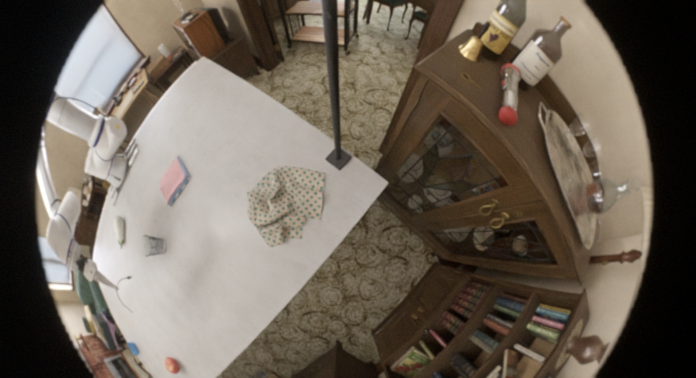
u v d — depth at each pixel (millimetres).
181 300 509
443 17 381
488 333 613
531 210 320
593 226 216
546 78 253
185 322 490
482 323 627
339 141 483
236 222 575
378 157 1570
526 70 241
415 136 505
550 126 279
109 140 380
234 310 517
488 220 508
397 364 800
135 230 555
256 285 538
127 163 595
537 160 262
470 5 284
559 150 267
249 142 629
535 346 335
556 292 310
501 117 263
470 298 790
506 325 484
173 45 1215
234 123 646
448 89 290
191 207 582
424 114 410
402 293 1363
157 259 536
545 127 256
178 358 438
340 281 1383
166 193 582
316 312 1331
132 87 979
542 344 307
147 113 1548
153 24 711
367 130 1617
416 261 1412
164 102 692
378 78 1741
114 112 930
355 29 1757
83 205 745
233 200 589
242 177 604
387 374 727
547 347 269
